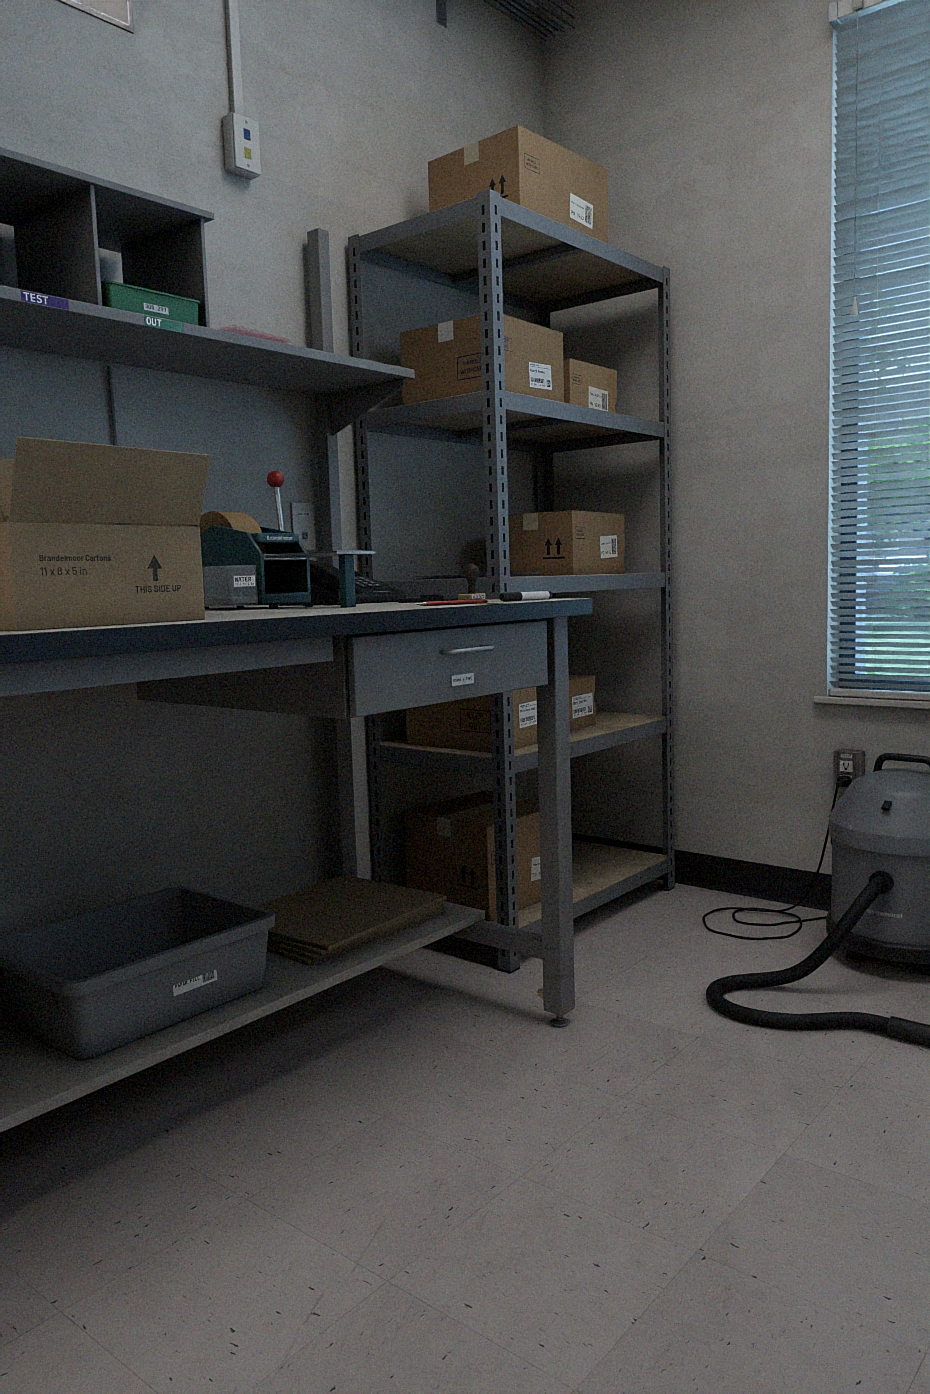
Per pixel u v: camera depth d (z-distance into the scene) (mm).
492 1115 1800
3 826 1941
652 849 3168
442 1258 1425
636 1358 1232
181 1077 1974
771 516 2816
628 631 3144
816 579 2754
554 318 3196
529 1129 1751
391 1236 1476
